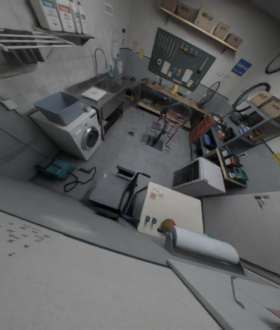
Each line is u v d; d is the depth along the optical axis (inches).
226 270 18.26
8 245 6.38
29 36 24.81
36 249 7.03
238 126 67.35
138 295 6.37
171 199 37.93
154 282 8.25
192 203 39.61
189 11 61.51
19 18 26.21
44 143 50.29
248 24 62.48
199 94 107.38
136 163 79.14
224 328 5.73
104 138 78.45
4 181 25.98
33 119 39.93
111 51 71.34
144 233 28.84
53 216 15.19
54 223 12.82
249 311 7.39
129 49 92.90
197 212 38.02
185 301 7.18
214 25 67.17
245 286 12.05
